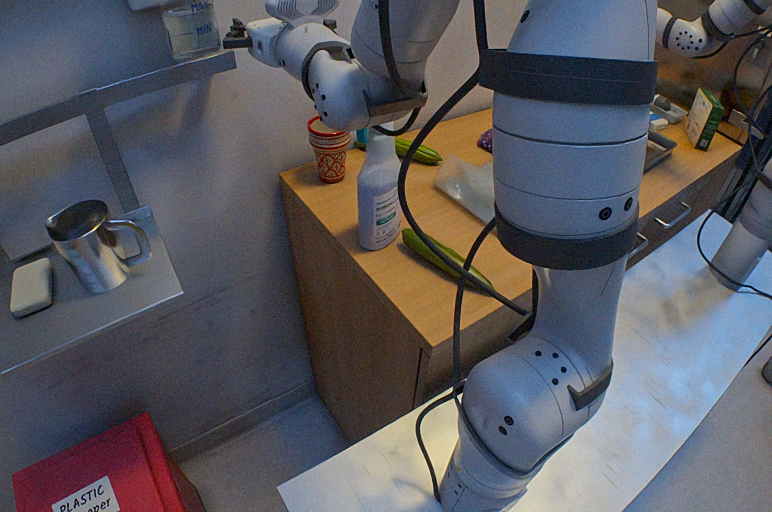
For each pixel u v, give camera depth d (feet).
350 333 2.896
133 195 2.206
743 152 3.700
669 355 2.353
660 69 3.963
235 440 4.515
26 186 1.966
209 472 4.242
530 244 0.831
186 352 3.399
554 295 1.015
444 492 1.691
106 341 2.863
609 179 0.707
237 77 2.341
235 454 4.405
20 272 1.891
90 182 2.185
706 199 3.709
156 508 2.593
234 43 1.815
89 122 1.844
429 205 2.651
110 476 2.715
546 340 1.146
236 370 3.899
